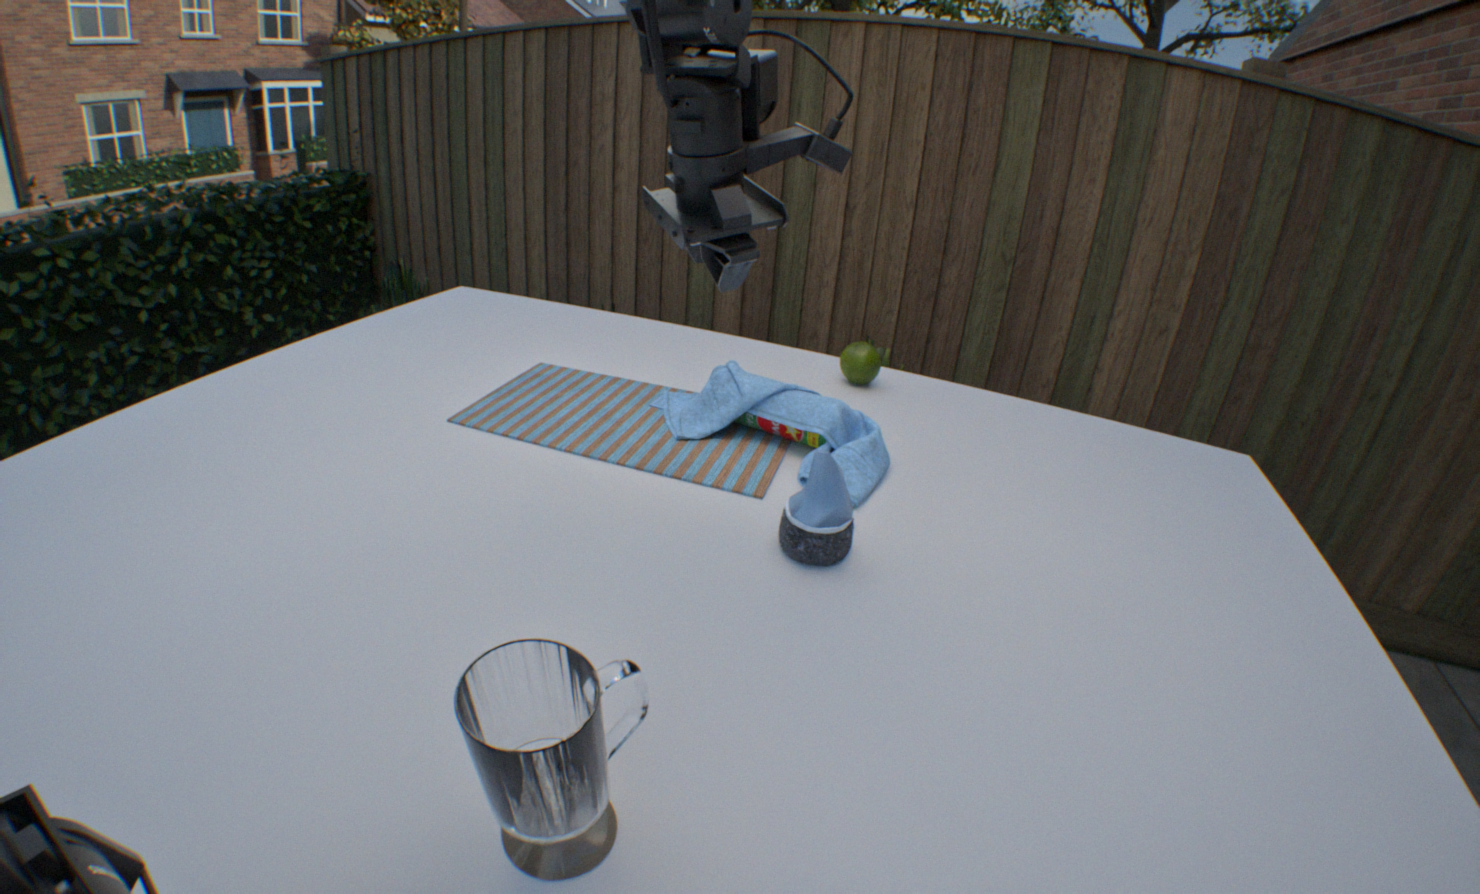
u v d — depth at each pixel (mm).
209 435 729
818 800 377
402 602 508
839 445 775
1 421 1278
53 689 342
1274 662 480
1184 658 493
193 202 1686
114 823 272
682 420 850
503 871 312
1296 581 596
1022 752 411
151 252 1635
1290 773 368
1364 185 1083
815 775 395
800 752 412
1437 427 1177
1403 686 433
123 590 453
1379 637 1427
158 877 254
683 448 798
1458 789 323
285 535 566
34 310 1317
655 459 768
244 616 459
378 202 2420
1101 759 400
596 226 2041
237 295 1937
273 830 302
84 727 324
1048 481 790
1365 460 1309
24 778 275
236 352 2017
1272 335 1324
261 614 465
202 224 1783
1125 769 390
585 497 688
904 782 390
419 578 539
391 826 325
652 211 506
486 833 333
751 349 1168
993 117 1429
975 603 566
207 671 399
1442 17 1947
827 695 461
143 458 657
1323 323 1254
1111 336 1525
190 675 391
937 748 416
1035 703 454
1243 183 1226
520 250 2205
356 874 291
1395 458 1265
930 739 424
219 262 1851
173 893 249
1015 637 524
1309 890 281
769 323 1936
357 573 533
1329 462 1362
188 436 720
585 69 1815
